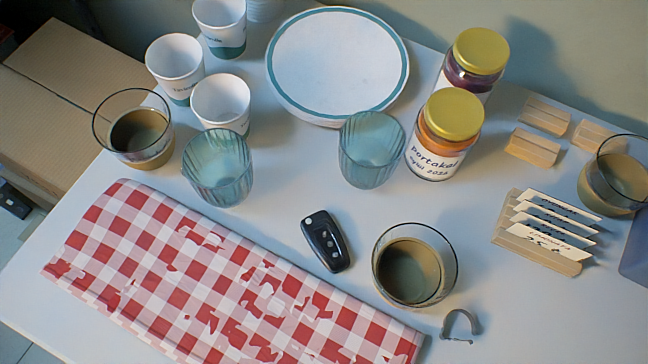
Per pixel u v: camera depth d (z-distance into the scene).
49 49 0.954
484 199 0.607
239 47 0.670
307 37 0.691
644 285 0.557
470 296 0.554
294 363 0.510
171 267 0.552
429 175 0.597
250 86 0.672
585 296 0.557
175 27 1.087
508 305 0.550
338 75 0.667
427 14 0.705
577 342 0.535
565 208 0.550
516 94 0.678
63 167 0.844
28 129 0.874
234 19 0.685
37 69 0.931
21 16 1.454
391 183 0.613
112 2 1.133
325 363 0.512
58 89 0.913
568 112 0.667
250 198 0.599
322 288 0.540
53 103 0.896
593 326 0.543
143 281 0.544
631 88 0.640
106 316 0.525
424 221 0.592
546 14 0.612
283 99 0.629
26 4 1.389
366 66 0.675
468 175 0.621
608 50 0.611
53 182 0.833
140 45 1.248
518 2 0.617
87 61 0.945
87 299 0.532
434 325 0.539
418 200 0.604
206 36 0.643
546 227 0.544
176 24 1.074
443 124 0.523
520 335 0.536
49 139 0.866
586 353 0.530
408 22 0.736
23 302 0.539
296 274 0.546
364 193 0.606
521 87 0.683
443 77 0.604
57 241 0.570
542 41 0.648
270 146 0.632
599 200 0.564
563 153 0.638
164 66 0.637
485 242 0.582
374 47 0.686
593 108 0.699
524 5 0.617
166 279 0.546
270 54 0.660
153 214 0.574
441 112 0.529
